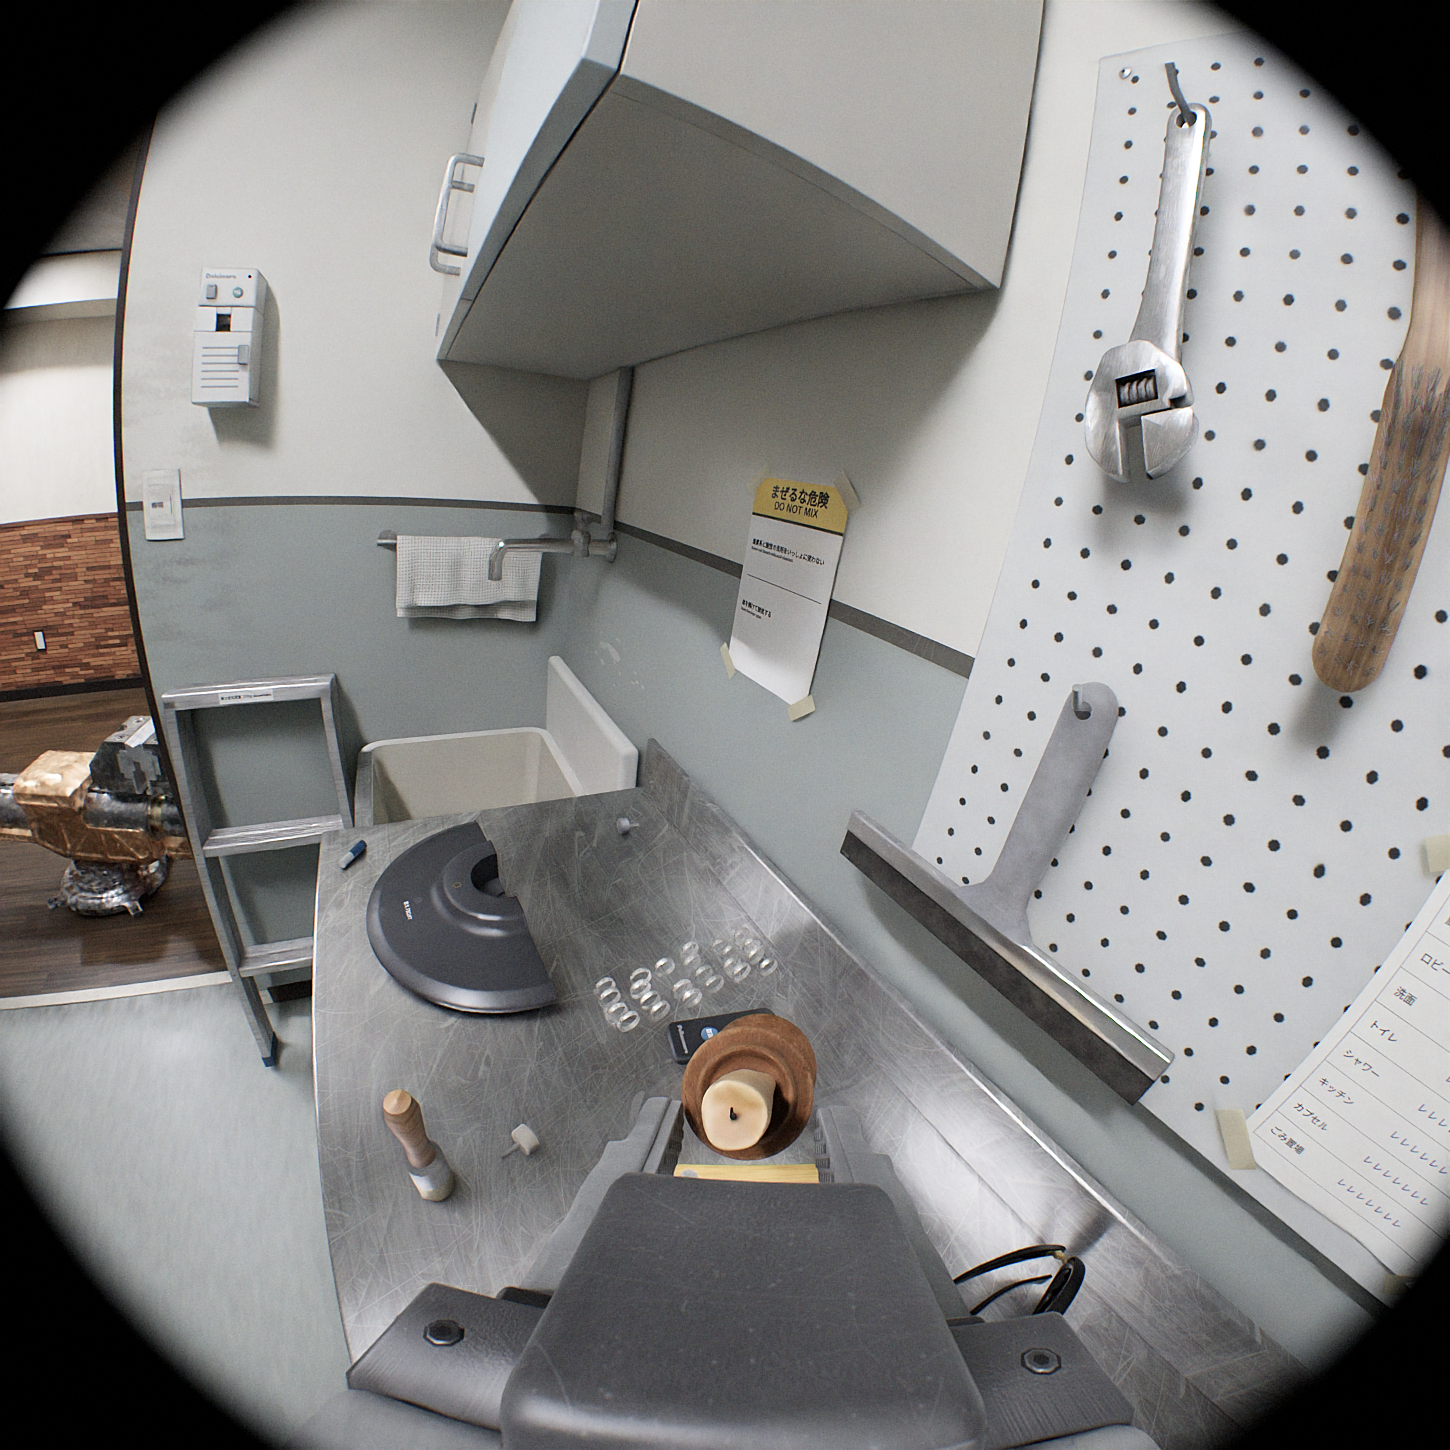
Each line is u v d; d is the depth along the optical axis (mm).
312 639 899
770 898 576
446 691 1095
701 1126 147
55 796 955
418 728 1091
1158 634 249
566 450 1023
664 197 260
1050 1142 321
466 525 981
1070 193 253
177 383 588
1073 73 219
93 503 1794
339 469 809
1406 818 157
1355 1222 146
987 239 279
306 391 720
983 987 388
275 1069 961
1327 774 186
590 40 137
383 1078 352
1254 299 176
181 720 752
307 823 959
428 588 937
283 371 684
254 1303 539
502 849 638
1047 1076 341
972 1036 398
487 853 568
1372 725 169
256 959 922
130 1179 603
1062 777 265
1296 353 168
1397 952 156
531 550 843
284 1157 801
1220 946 229
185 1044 911
